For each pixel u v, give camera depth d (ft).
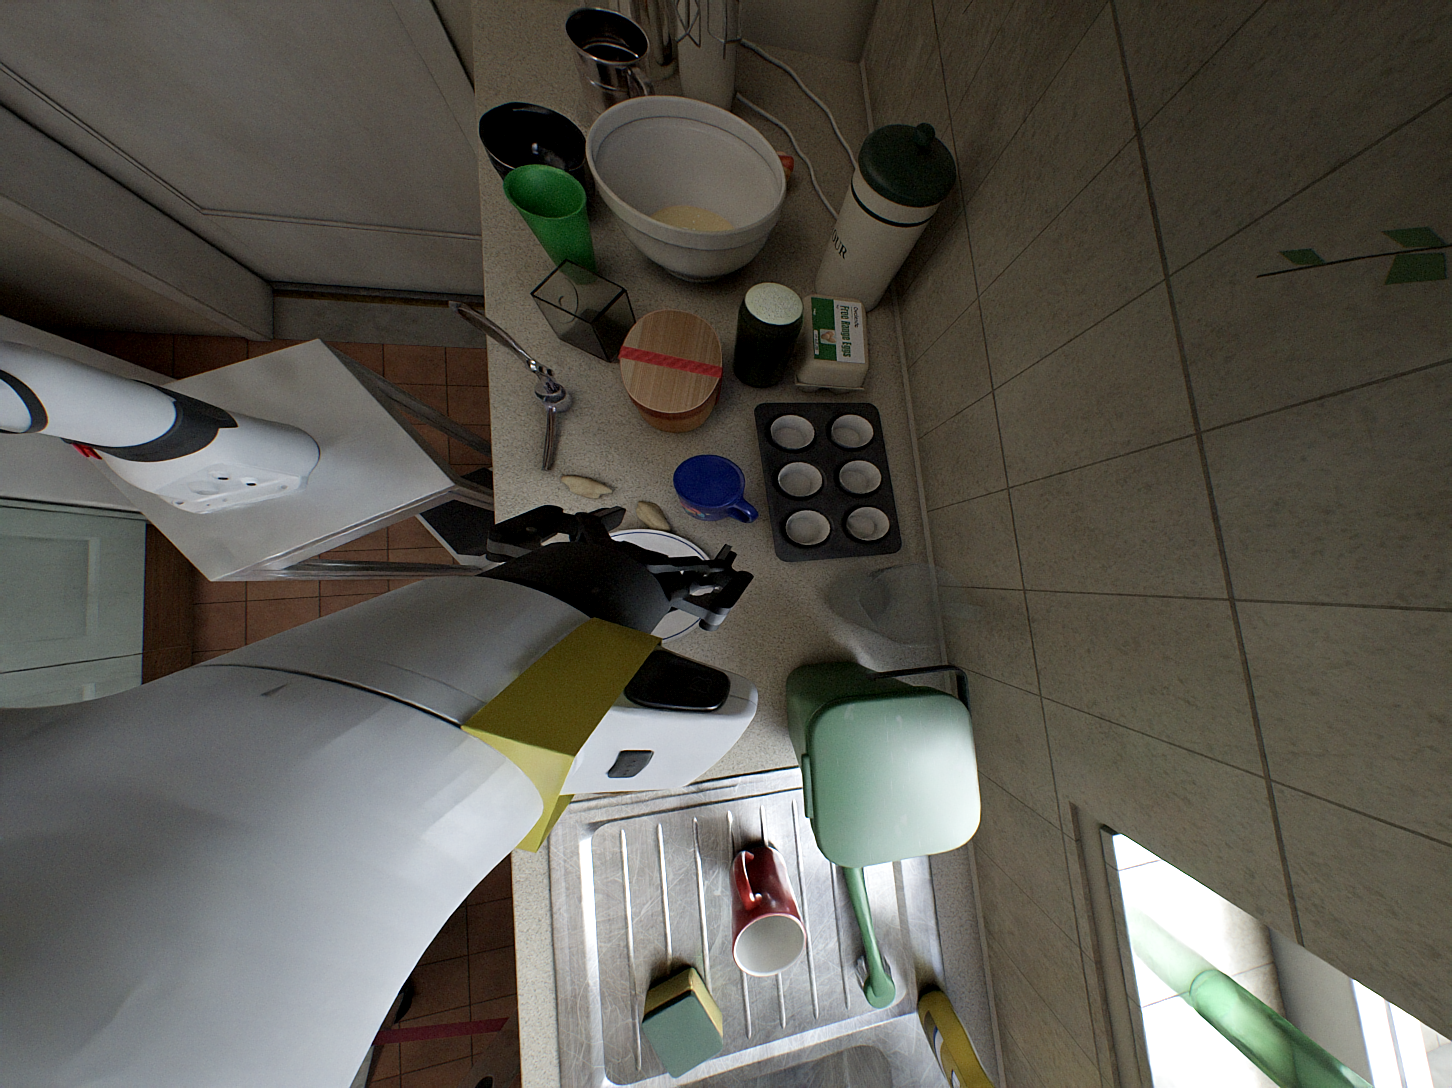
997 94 1.170
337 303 4.054
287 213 3.285
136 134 2.676
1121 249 0.879
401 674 0.222
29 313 3.391
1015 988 1.444
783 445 1.651
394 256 3.735
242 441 1.567
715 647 1.528
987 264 1.267
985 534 1.386
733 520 1.592
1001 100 1.158
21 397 1.074
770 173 1.424
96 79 2.387
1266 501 0.689
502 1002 3.713
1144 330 0.849
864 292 1.648
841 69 1.918
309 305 4.003
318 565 2.148
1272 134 0.645
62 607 2.733
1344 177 0.579
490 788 0.221
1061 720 1.145
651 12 1.522
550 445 1.458
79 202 2.715
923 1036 1.521
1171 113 0.771
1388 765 0.588
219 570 1.721
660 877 1.416
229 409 1.787
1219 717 0.782
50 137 2.643
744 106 1.794
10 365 1.068
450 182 3.113
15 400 1.073
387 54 2.353
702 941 1.421
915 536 1.740
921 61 1.498
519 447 1.466
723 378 1.644
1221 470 0.745
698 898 1.434
